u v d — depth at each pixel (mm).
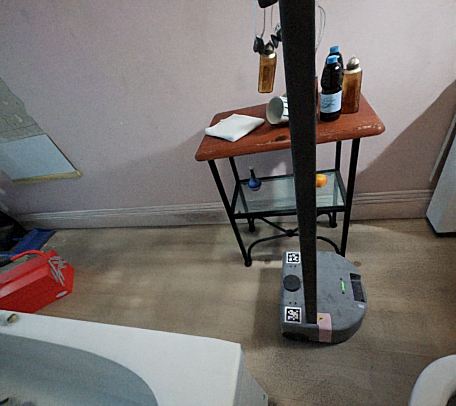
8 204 1941
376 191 1177
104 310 1304
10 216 2059
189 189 1417
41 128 1297
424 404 458
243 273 1249
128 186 1502
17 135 1369
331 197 1244
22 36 968
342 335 845
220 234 1500
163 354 501
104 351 540
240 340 1012
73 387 897
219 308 1142
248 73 907
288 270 1016
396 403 756
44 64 1035
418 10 700
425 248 1097
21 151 1445
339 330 810
